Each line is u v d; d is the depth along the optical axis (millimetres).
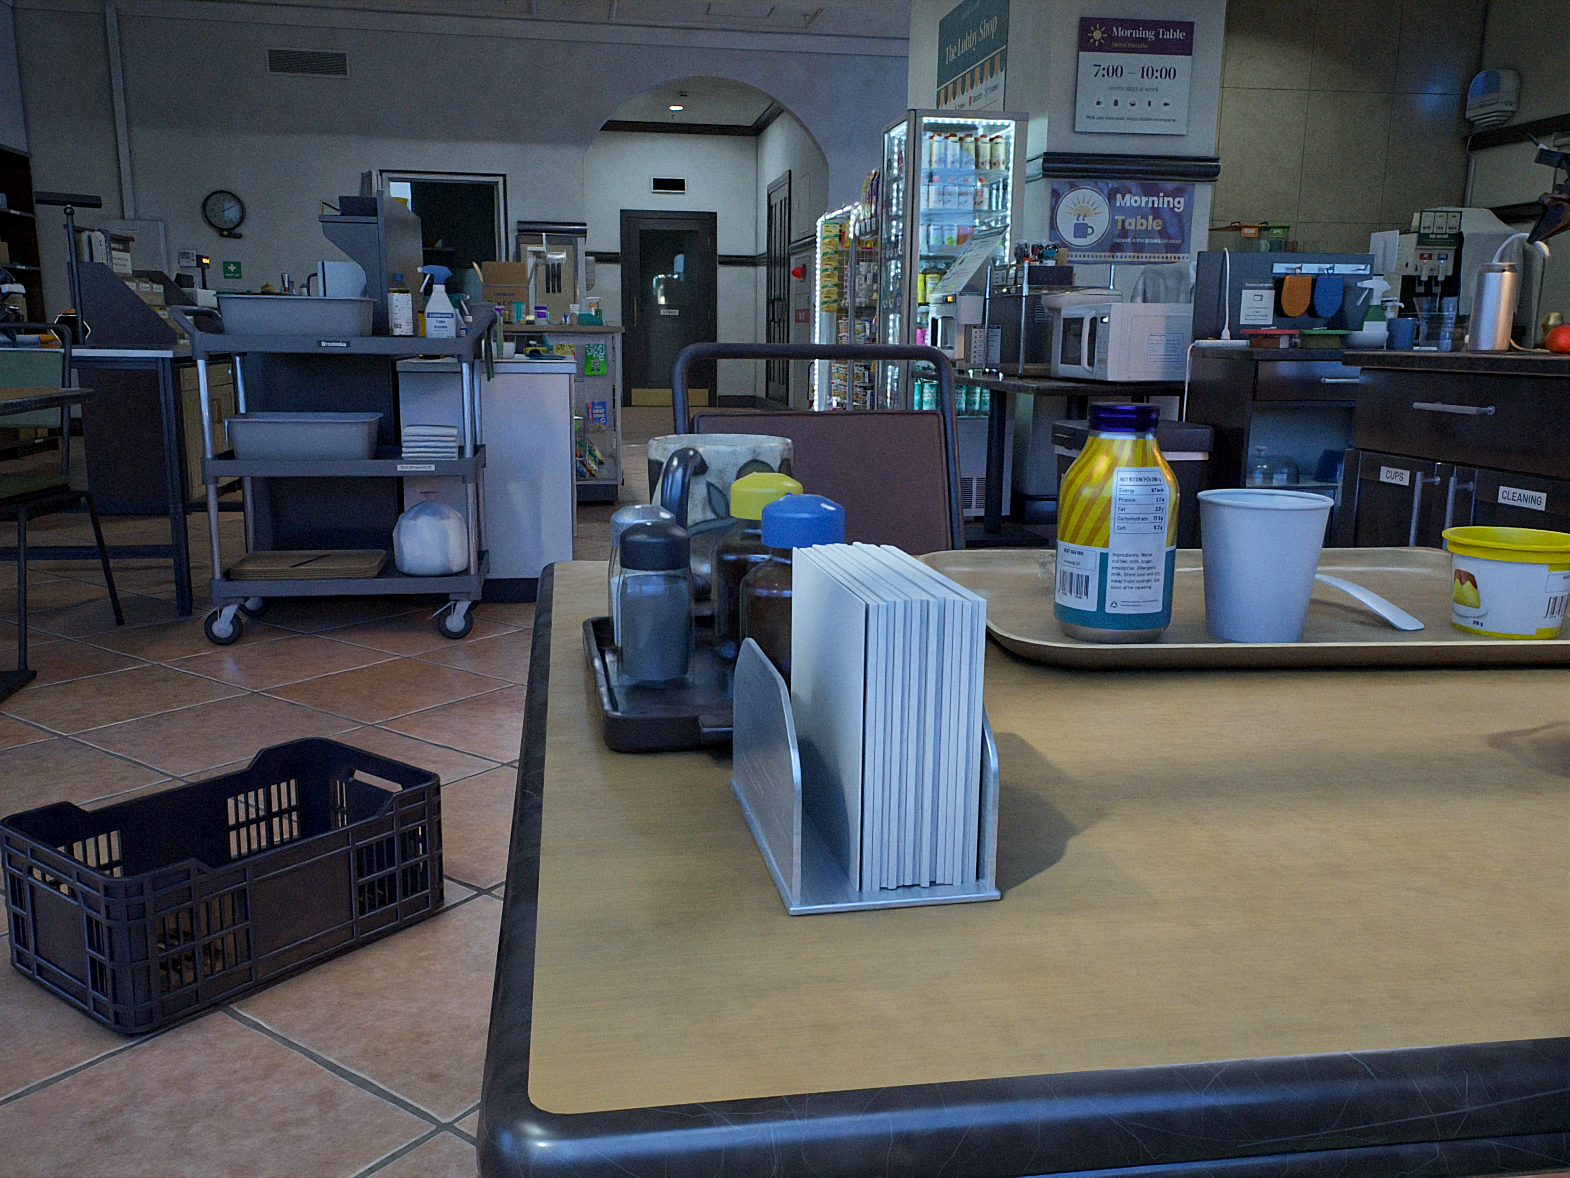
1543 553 747
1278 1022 344
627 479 7916
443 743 2878
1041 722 603
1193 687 666
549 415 4238
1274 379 3911
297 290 10397
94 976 1715
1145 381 4457
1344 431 4393
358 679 3388
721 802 496
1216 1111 316
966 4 7051
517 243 10261
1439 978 369
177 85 9998
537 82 10397
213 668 3482
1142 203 6057
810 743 473
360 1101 1557
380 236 4144
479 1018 1742
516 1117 300
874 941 385
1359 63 8442
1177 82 5968
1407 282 8201
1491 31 8476
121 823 1971
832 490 1523
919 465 1559
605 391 6627
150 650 3666
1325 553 987
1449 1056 331
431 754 2804
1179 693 655
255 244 10286
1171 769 541
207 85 10030
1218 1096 317
